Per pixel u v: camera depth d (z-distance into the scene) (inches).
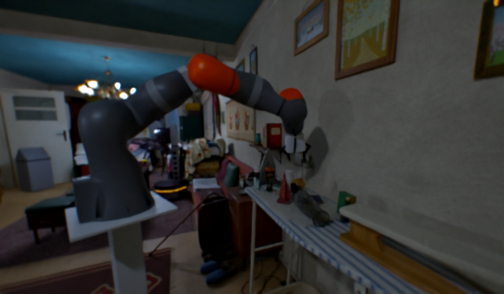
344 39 39.72
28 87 183.41
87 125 26.79
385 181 33.76
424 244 17.73
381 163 34.25
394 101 31.54
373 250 23.17
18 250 79.65
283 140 66.78
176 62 140.78
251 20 85.36
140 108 30.39
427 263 21.74
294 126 36.88
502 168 21.28
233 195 69.66
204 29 93.27
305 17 51.08
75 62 139.78
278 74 67.28
